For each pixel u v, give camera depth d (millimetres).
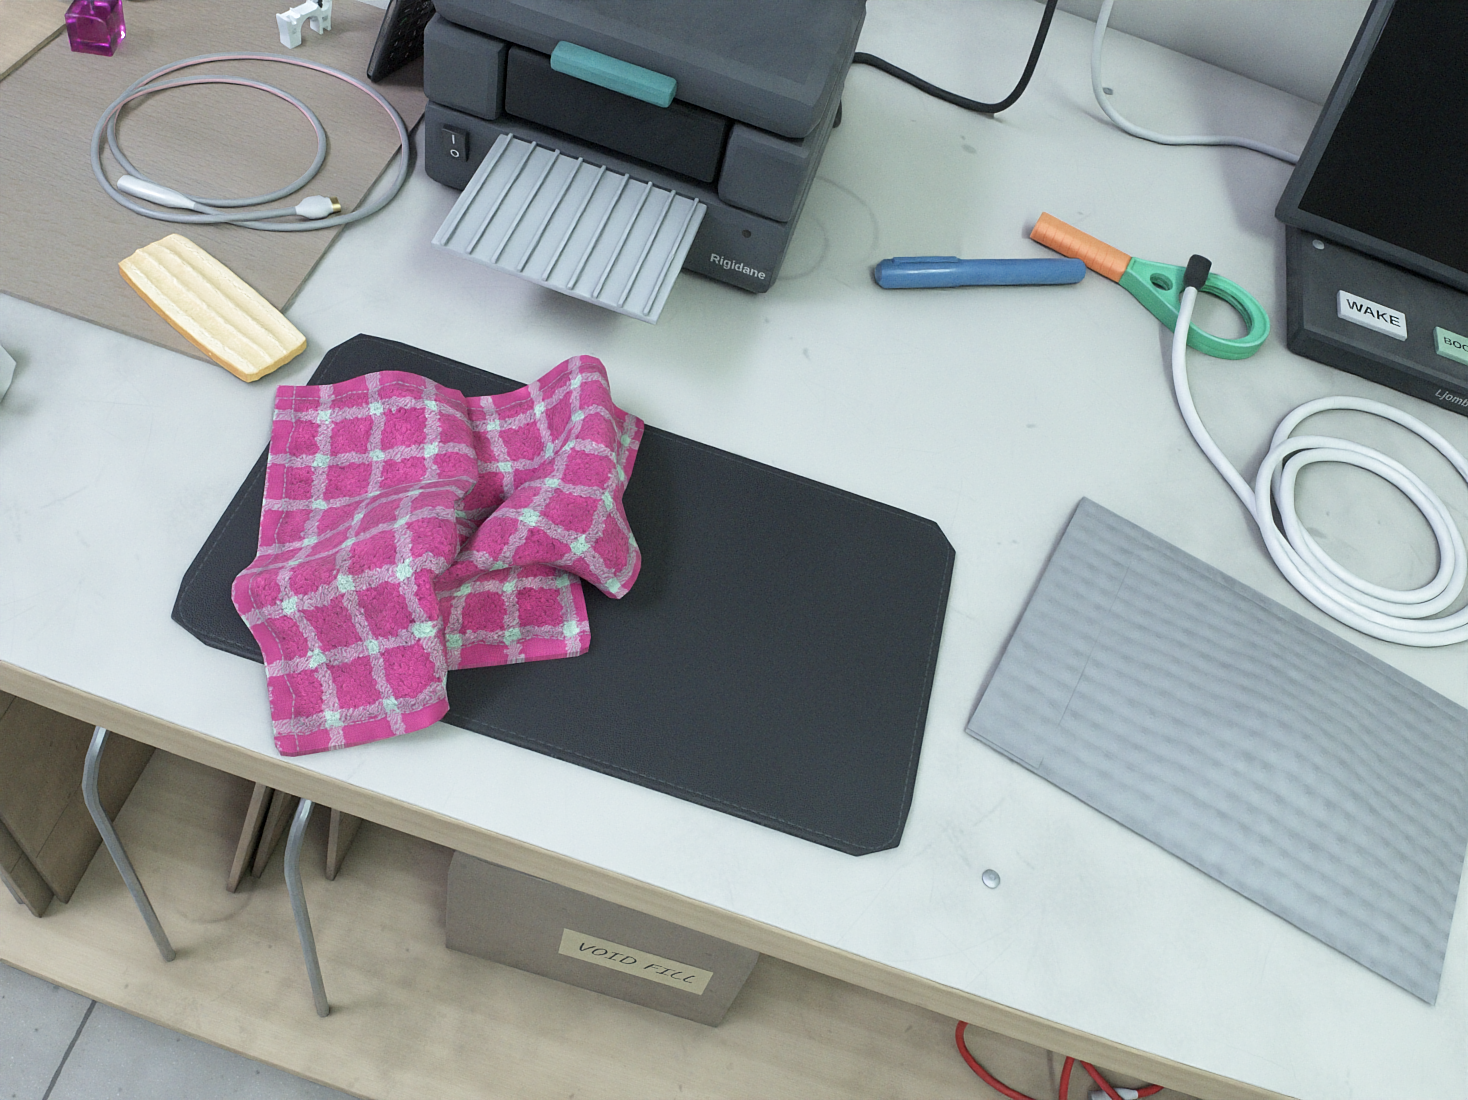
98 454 563
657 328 678
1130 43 943
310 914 1167
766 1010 1203
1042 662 598
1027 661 596
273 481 566
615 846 510
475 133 662
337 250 662
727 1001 1123
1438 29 735
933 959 511
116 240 631
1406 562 694
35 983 1251
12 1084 1193
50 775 1036
